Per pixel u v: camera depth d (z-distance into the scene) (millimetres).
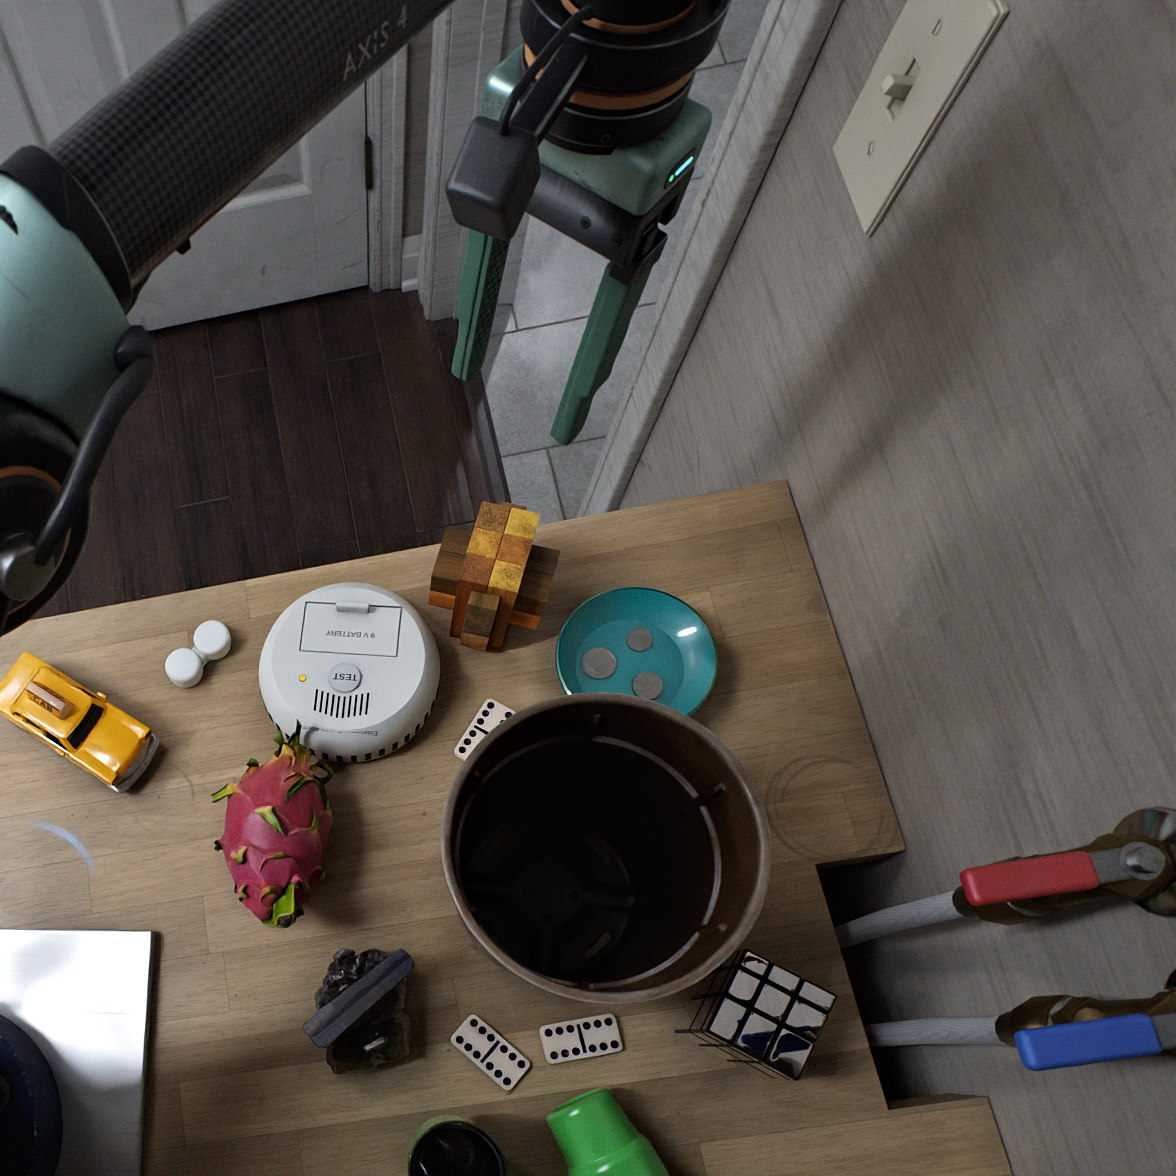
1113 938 419
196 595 656
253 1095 567
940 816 526
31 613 231
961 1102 523
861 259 515
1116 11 347
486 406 1807
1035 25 382
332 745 584
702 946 431
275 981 583
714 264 661
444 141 1496
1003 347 426
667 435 813
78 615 662
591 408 1782
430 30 1431
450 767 604
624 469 898
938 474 482
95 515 1847
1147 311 354
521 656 618
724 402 700
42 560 202
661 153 306
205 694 636
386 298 1897
